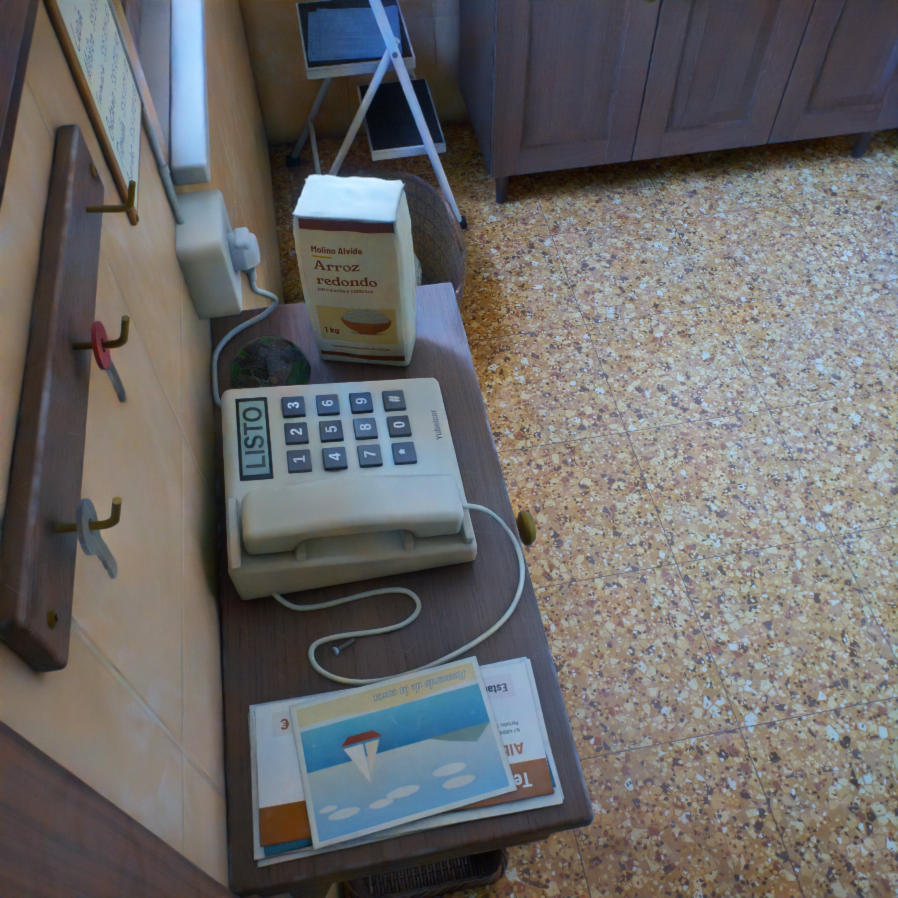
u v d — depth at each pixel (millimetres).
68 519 357
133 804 419
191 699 567
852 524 1741
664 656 1580
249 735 644
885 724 1505
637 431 1881
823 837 1398
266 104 2393
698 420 1898
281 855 596
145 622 488
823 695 1535
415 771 622
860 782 1448
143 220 650
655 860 1380
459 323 893
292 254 2220
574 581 1670
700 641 1596
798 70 2114
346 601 707
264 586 689
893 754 1475
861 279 2154
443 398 835
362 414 772
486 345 2031
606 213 2307
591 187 2372
